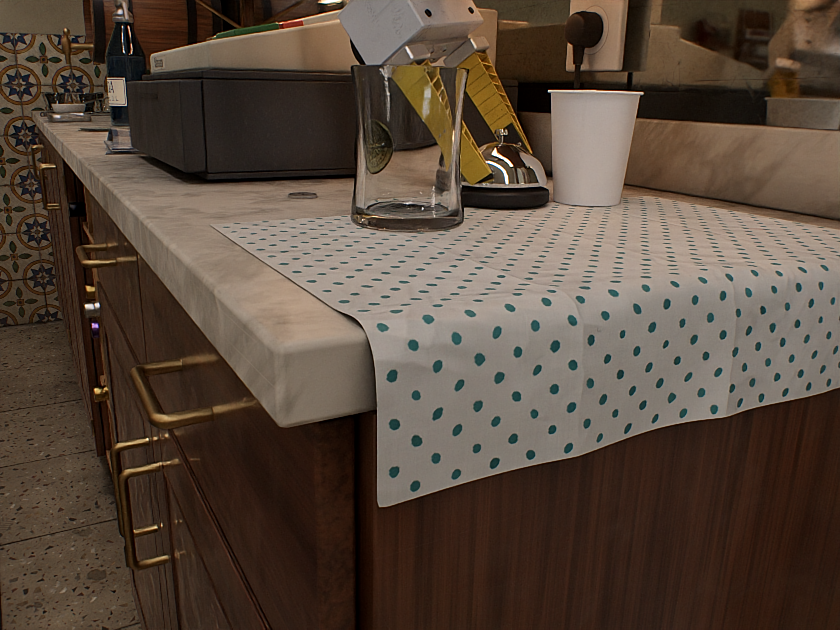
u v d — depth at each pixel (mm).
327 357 278
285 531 356
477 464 319
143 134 900
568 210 595
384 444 290
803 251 453
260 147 734
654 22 734
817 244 477
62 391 2460
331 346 278
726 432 415
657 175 741
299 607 351
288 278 363
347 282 355
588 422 342
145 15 1941
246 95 714
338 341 279
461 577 343
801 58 603
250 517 419
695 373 376
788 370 411
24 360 2731
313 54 747
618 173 614
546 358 322
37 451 2050
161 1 1953
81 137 1369
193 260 397
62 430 2180
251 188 693
